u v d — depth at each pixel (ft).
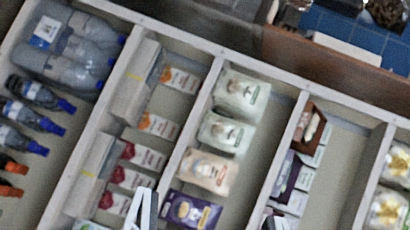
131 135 8.327
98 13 8.675
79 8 8.646
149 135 8.369
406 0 9.430
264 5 6.906
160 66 7.859
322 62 7.360
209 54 8.799
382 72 6.973
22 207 7.850
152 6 7.618
